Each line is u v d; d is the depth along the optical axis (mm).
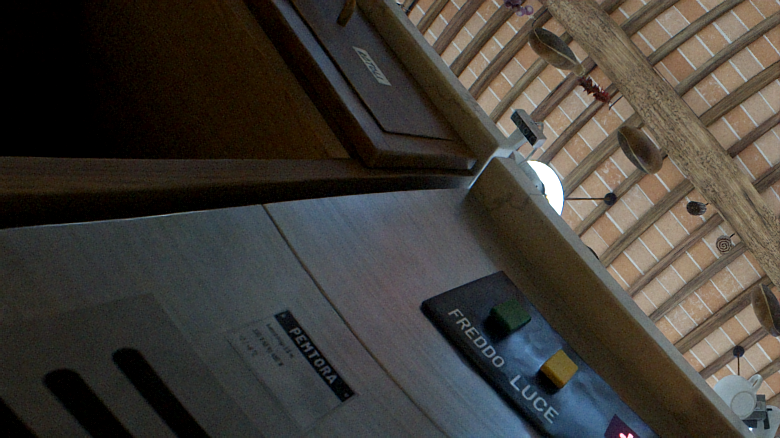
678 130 1848
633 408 376
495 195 314
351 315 145
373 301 163
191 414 55
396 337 170
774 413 1075
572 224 2397
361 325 149
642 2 1697
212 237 73
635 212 2389
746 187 2018
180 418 50
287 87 121
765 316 1831
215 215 75
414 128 226
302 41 121
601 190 2302
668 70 1947
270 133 132
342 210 156
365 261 165
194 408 56
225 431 65
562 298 371
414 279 201
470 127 299
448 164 275
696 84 2001
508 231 333
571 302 373
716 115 2049
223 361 71
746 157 2245
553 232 338
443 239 244
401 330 176
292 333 107
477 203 310
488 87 1861
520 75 1854
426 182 260
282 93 121
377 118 185
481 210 311
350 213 162
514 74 1844
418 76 258
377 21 212
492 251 299
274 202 118
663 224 2438
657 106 1774
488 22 1569
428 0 1426
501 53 1705
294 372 103
